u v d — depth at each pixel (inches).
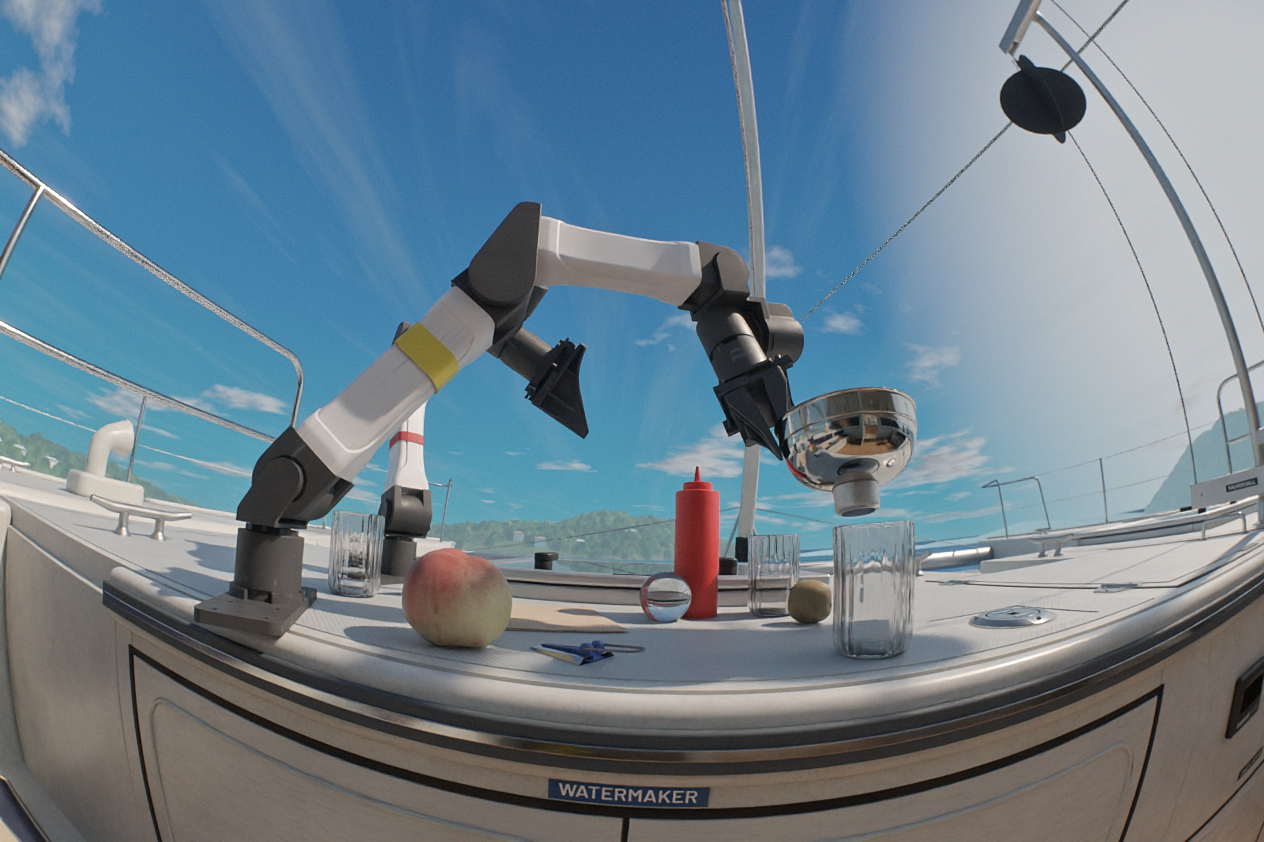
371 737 9.12
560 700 9.04
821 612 16.58
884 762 7.43
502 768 8.64
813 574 24.21
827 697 8.30
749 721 8.28
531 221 17.01
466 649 12.27
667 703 8.80
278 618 10.38
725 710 8.49
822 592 16.83
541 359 23.98
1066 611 10.45
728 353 18.27
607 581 25.44
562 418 23.95
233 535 41.23
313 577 22.52
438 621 11.55
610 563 45.26
